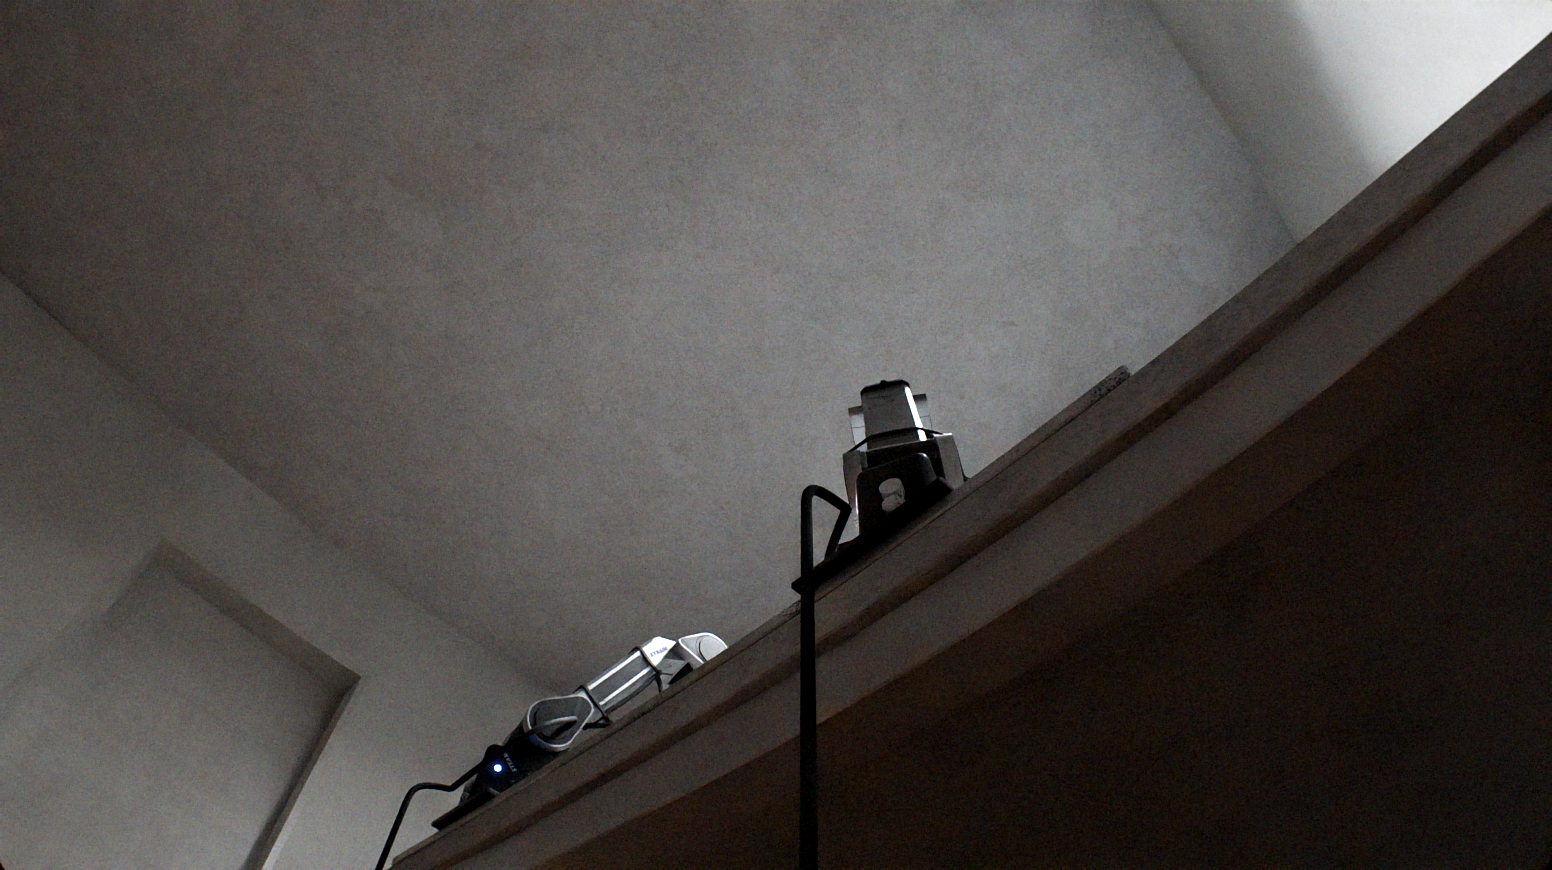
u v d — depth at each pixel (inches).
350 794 87.00
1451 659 17.47
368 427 97.91
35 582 70.36
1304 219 71.75
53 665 70.88
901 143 76.82
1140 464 13.44
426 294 87.42
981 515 15.53
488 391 94.29
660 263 84.78
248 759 84.97
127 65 71.59
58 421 83.12
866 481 21.08
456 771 101.44
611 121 76.51
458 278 86.26
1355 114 46.71
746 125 76.45
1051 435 16.34
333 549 109.25
